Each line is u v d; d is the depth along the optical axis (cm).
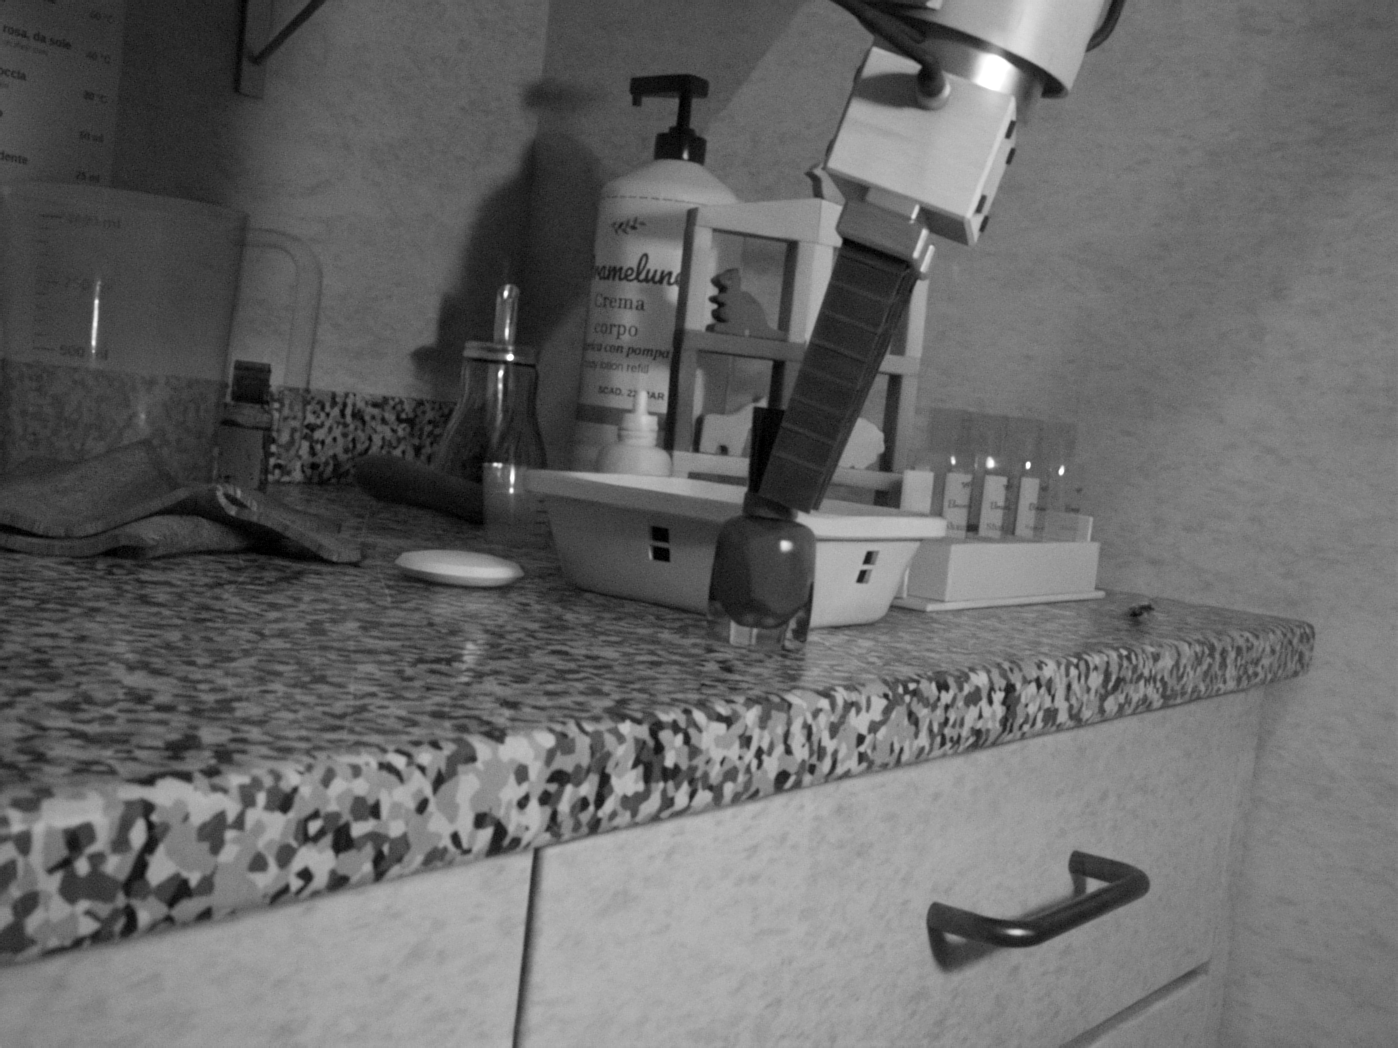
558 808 41.3
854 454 96.9
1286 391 93.8
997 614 77.9
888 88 54.1
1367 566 91.3
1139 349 98.6
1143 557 98.3
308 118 107.7
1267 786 94.2
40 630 46.5
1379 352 91.0
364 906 39.8
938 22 53.8
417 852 37.5
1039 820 70.9
